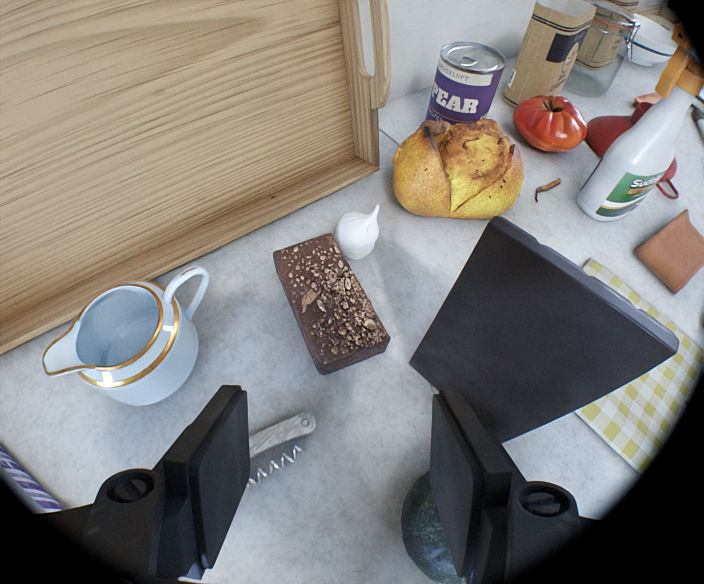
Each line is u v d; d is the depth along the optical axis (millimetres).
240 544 205
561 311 144
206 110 317
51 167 269
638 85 579
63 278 313
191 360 267
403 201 365
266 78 332
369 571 195
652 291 315
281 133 367
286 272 305
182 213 350
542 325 156
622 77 594
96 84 261
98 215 307
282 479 231
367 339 265
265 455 241
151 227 339
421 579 189
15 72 227
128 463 235
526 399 191
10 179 256
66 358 223
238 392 101
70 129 265
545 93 478
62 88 250
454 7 471
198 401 266
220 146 339
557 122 408
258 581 191
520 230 149
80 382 272
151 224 338
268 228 375
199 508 67
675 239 335
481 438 73
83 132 271
